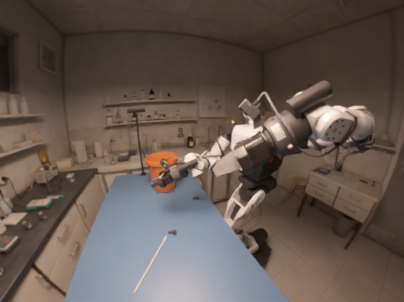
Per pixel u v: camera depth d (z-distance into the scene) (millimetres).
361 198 816
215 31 1695
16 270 200
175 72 1901
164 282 377
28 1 468
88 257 414
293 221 1511
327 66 1299
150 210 803
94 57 1404
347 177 1119
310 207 1711
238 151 247
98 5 860
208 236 615
